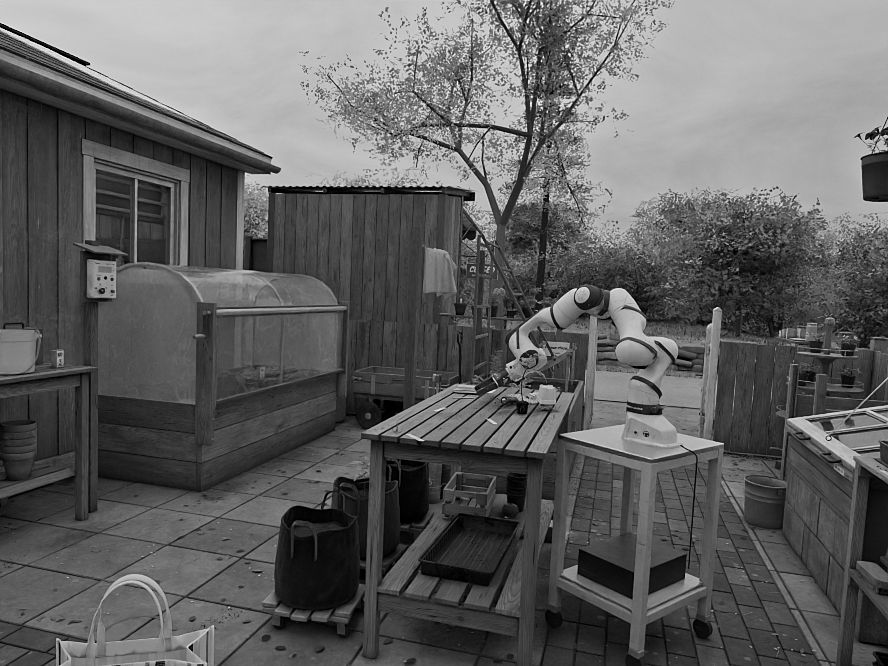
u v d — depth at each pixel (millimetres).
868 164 2248
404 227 6296
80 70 4507
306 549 2319
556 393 3197
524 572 2069
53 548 3020
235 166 5439
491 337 5964
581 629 2500
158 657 1512
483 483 3898
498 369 5619
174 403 3915
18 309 3634
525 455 2054
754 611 2714
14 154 3549
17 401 3666
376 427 2230
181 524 3380
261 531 3336
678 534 3564
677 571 2442
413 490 3242
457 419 2434
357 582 2445
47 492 3777
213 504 3704
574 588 2401
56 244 3849
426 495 3308
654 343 2369
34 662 2131
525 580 2070
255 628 2401
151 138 4498
